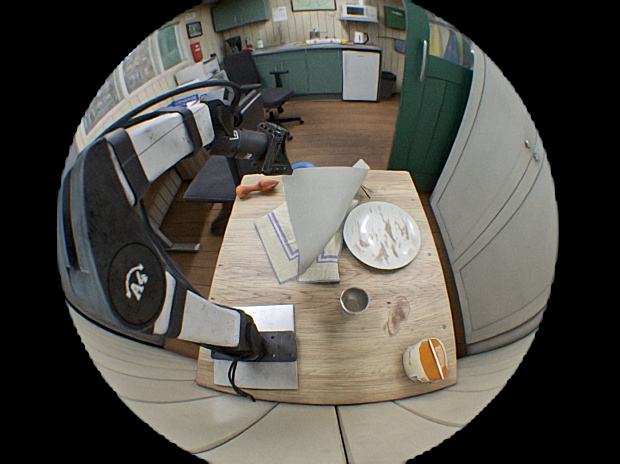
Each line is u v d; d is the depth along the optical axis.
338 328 0.430
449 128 1.081
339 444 0.140
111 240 0.084
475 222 0.938
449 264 1.226
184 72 1.473
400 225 0.560
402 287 0.468
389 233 0.552
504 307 0.633
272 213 0.620
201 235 1.545
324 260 0.513
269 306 0.463
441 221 1.331
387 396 0.329
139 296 0.101
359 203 0.628
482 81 0.585
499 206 0.716
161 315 0.132
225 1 1.472
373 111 2.539
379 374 0.361
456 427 0.086
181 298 0.163
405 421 0.182
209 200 1.124
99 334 0.394
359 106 2.652
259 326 0.437
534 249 0.467
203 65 1.460
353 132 2.209
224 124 0.258
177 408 0.172
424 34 0.599
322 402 0.338
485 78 0.548
